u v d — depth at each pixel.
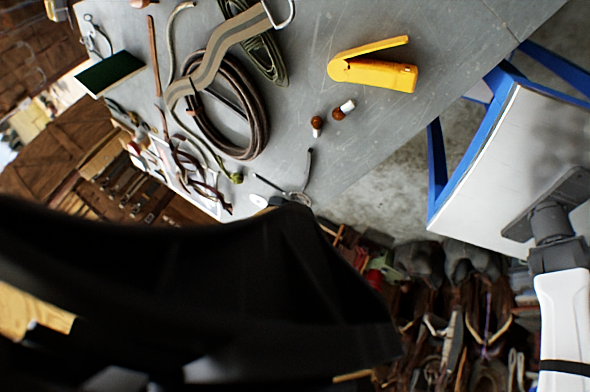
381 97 0.273
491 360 0.968
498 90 0.172
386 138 0.322
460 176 0.281
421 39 0.182
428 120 0.258
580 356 0.056
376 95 0.275
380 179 1.619
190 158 0.693
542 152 0.151
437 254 1.787
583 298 0.080
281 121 0.407
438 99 0.226
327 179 0.480
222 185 0.780
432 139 0.504
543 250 0.151
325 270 0.078
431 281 1.633
